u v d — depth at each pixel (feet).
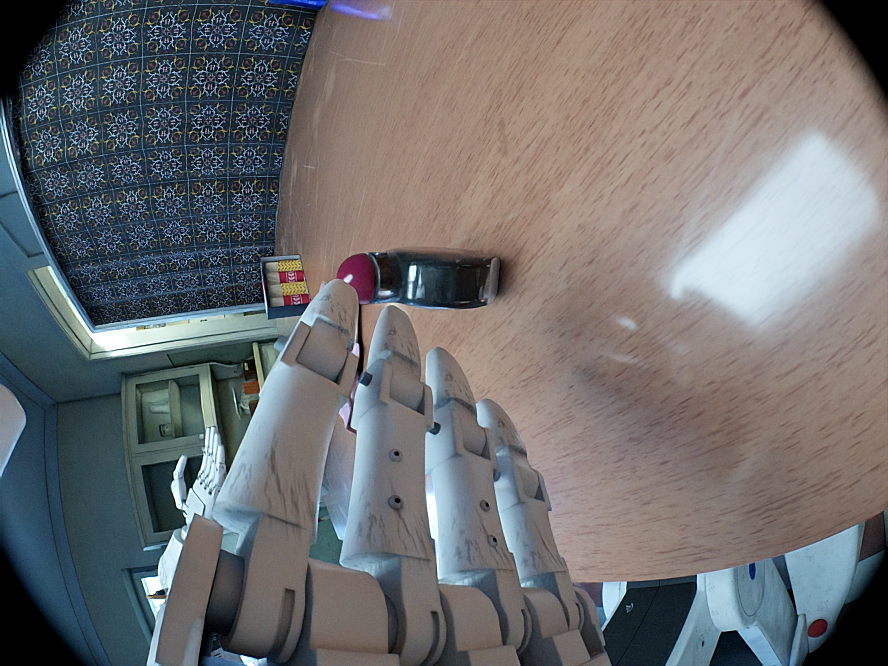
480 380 0.565
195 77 1.362
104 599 2.520
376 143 0.793
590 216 0.350
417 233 0.674
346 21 0.949
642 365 0.321
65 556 2.397
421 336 0.715
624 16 0.232
